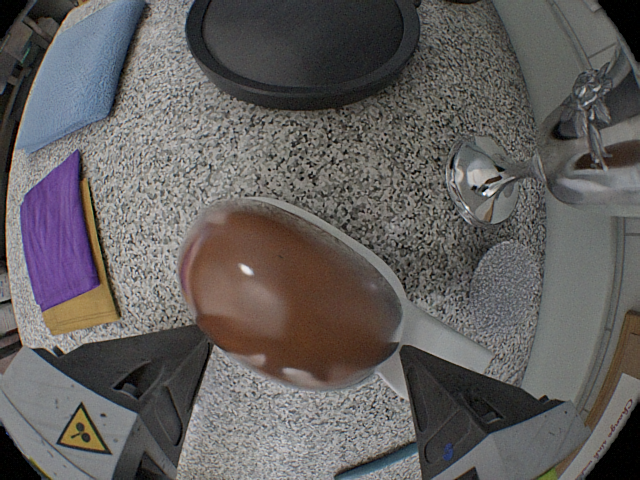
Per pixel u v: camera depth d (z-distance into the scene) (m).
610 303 0.106
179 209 0.169
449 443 0.055
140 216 0.168
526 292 0.156
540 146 0.095
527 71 0.173
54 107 0.141
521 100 0.181
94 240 0.160
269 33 0.155
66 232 0.155
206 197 0.170
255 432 0.173
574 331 0.133
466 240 0.179
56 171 0.157
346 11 0.157
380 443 0.178
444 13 0.177
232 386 0.172
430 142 0.177
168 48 0.166
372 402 0.177
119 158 0.166
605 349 0.099
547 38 0.125
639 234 0.077
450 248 0.178
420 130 0.176
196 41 0.149
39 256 0.153
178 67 0.167
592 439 0.054
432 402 0.071
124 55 0.156
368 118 0.175
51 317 0.160
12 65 0.384
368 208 0.175
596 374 0.099
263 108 0.171
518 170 0.134
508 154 0.173
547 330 0.167
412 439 0.180
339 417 0.176
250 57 0.154
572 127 0.067
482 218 0.172
